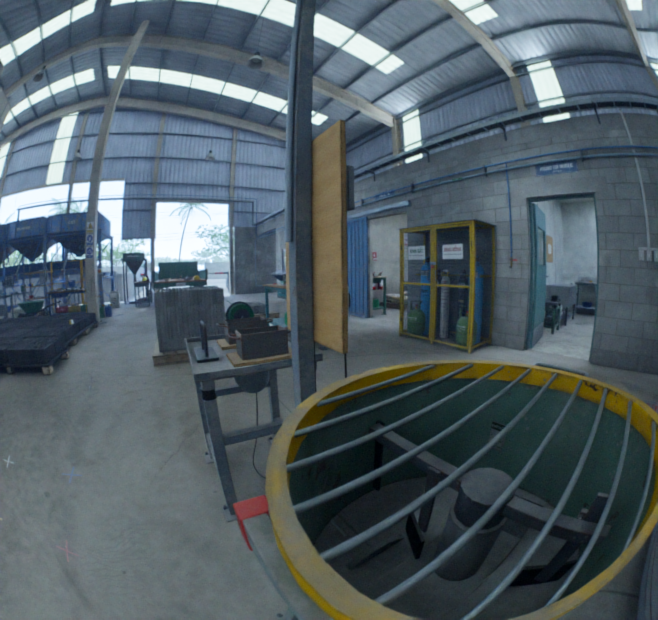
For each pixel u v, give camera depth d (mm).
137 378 2511
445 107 8872
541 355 3073
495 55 5447
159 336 3080
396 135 10973
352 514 462
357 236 6340
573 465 348
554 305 4011
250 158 12495
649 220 1708
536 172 2955
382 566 326
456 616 180
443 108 8956
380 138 12086
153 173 10056
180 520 905
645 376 1726
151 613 264
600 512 146
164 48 6146
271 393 1626
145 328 4974
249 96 9998
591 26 2113
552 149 2692
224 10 5043
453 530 281
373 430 474
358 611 90
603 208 2259
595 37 2498
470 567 257
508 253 3479
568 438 377
